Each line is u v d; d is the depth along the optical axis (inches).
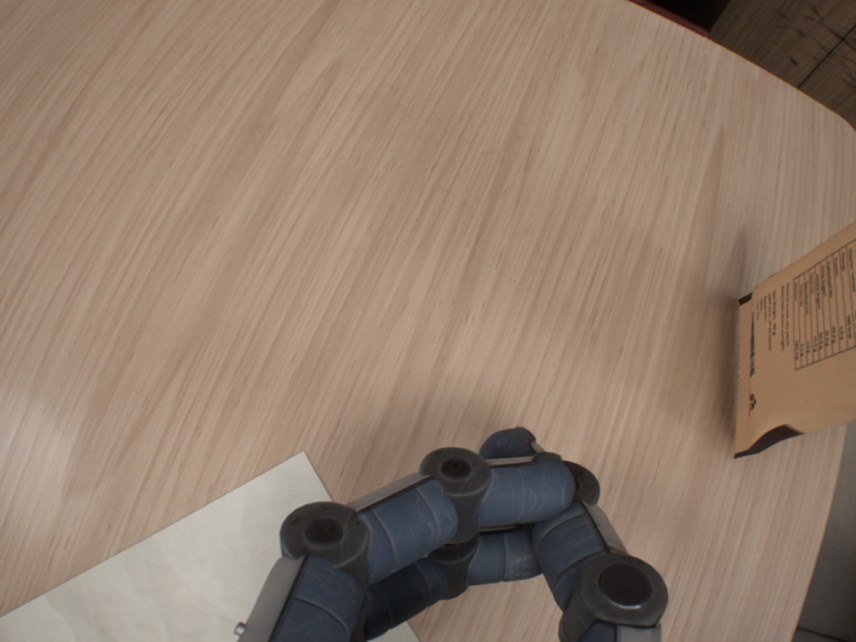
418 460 9.37
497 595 8.88
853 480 40.21
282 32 11.44
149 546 8.57
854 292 6.46
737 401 10.08
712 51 12.42
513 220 10.64
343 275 10.09
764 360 8.54
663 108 11.72
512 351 9.98
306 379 9.56
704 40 12.49
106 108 10.65
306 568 4.08
